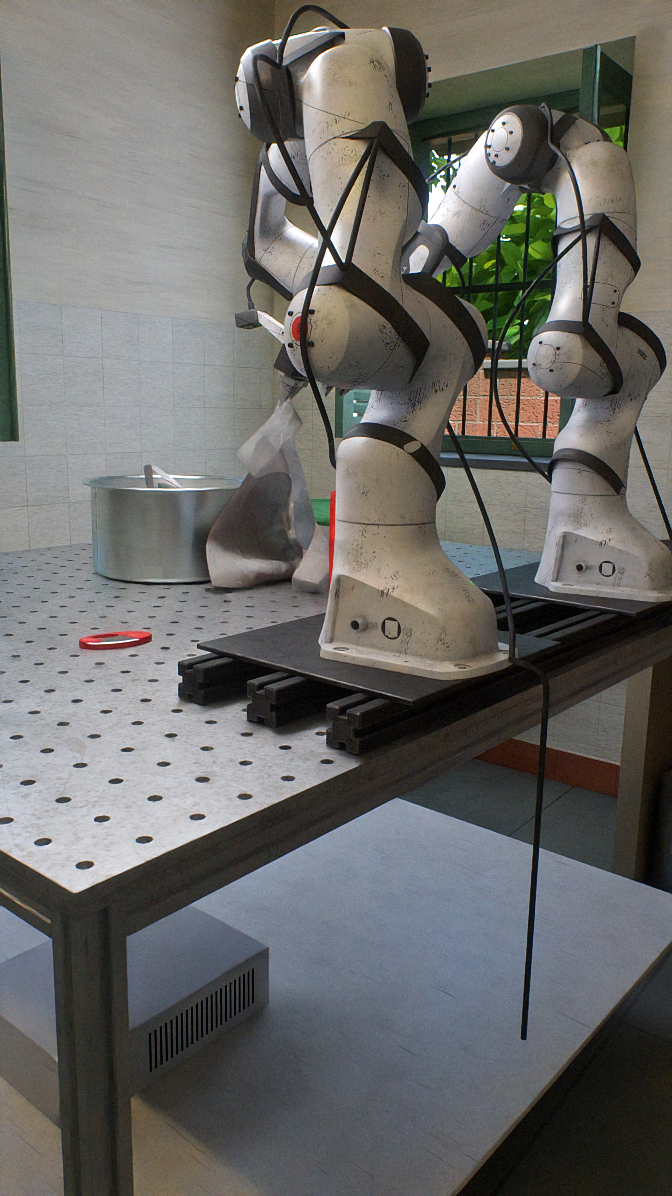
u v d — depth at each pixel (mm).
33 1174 1192
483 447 3421
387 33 1019
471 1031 1481
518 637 1073
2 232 2415
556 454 1356
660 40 2548
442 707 921
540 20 2742
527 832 2693
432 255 1488
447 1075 1382
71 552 1910
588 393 1306
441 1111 1311
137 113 2914
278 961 1658
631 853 2341
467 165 1448
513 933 1760
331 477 3475
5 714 917
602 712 2944
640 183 2636
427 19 2964
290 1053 1423
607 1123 1598
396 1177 1197
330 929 1762
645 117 2602
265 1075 1375
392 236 911
